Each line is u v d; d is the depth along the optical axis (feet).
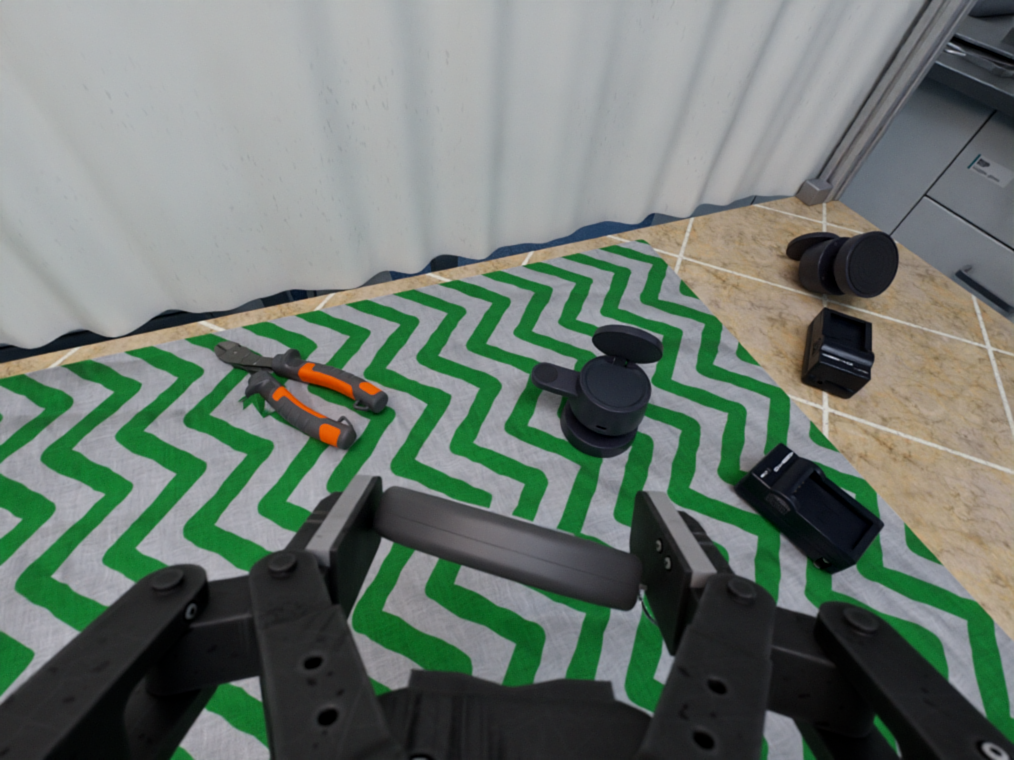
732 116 1.825
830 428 1.483
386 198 1.582
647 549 0.400
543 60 1.446
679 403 1.509
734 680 0.215
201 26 1.095
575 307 1.754
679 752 0.182
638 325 1.714
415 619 1.092
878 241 1.644
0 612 1.058
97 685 0.215
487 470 1.331
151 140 1.208
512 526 0.357
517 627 1.092
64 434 1.333
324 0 1.142
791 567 1.209
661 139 1.806
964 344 1.744
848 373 1.475
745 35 1.602
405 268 1.808
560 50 1.428
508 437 1.400
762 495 1.236
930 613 1.157
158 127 1.202
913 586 1.195
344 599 0.346
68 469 1.270
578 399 1.278
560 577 0.348
